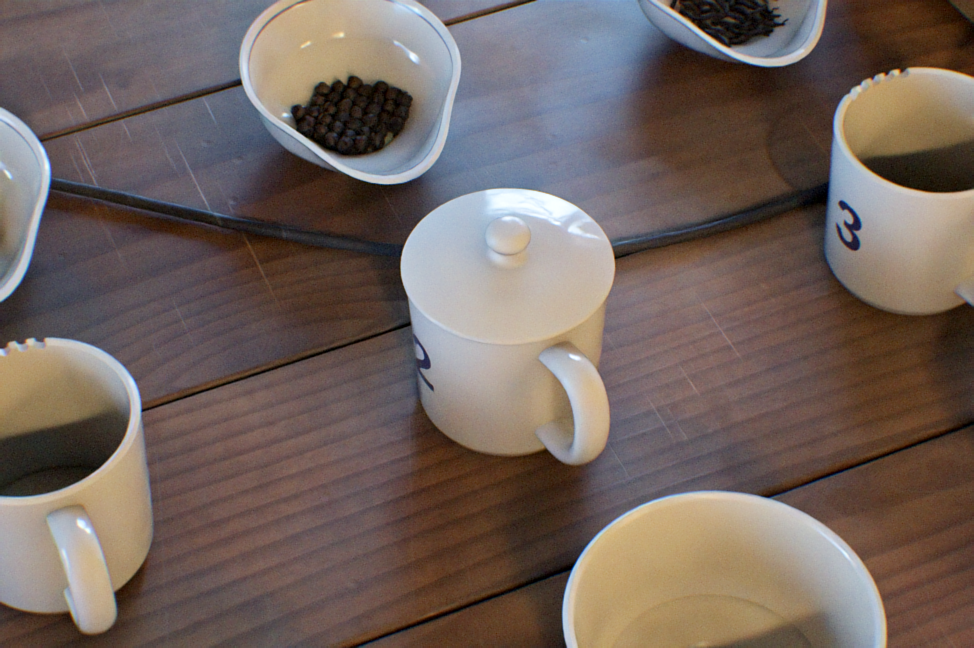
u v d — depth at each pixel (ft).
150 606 2.397
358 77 2.920
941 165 2.748
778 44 2.949
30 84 2.975
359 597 2.403
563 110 2.932
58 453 2.494
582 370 2.351
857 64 2.990
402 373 2.621
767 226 2.783
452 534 2.460
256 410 2.584
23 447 2.472
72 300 2.705
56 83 2.976
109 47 3.025
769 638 2.314
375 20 2.937
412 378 2.616
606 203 2.813
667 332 2.662
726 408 2.581
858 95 2.639
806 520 2.245
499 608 2.393
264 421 2.572
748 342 2.651
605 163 2.863
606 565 2.250
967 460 2.527
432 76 2.899
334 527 2.468
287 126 2.746
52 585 2.339
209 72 2.989
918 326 2.666
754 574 2.315
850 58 2.999
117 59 3.008
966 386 2.601
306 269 2.738
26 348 2.377
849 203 2.597
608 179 2.842
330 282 2.723
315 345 2.653
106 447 2.468
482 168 2.858
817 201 2.812
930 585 2.410
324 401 2.592
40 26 3.056
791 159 2.865
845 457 2.530
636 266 2.737
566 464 2.526
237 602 2.400
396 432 2.560
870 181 2.539
